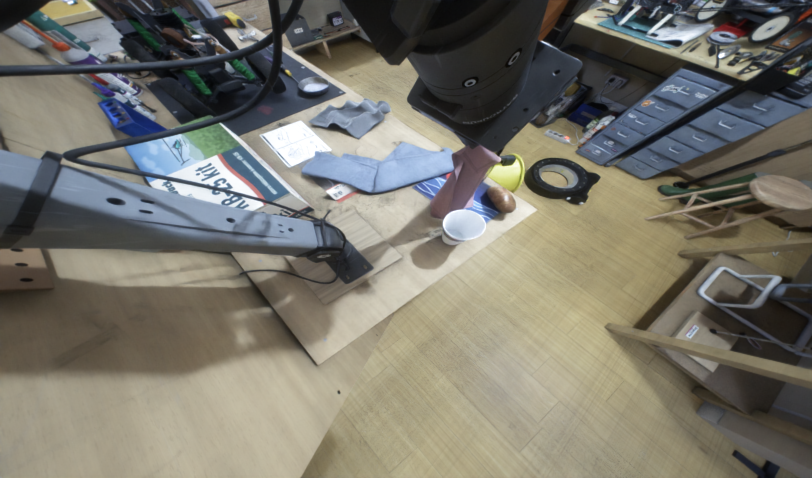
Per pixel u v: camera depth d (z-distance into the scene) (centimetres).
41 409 13.7
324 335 37.0
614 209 142.5
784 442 76.6
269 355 30.8
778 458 77.5
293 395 28.3
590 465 90.1
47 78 48.1
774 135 109.4
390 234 45.0
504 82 9.5
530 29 7.1
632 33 99.6
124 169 12.7
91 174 11.7
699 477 88.4
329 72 208.8
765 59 86.2
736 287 103.1
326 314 38.4
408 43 6.3
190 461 16.7
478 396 100.2
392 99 191.2
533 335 110.9
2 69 8.9
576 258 128.3
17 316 16.2
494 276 123.9
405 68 211.2
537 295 119.4
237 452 19.2
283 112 61.0
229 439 19.6
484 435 94.3
